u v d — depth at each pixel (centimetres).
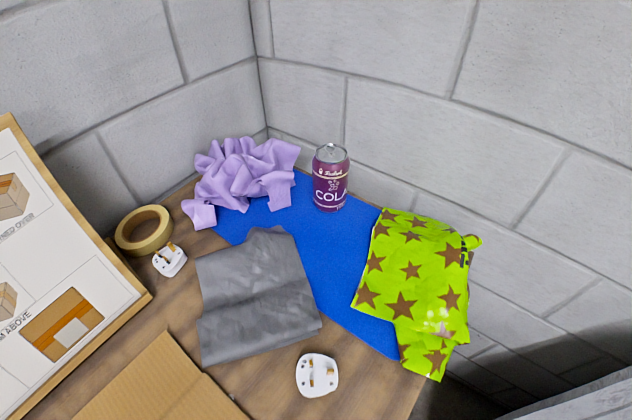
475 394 91.1
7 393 22.5
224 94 57.4
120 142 42.9
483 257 53.0
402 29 37.2
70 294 29.5
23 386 24.1
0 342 22.9
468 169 44.2
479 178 43.8
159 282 39.6
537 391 65.6
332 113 56.8
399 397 27.7
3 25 22.0
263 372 30.4
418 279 35.1
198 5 42.7
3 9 21.1
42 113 30.7
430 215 56.3
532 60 28.5
